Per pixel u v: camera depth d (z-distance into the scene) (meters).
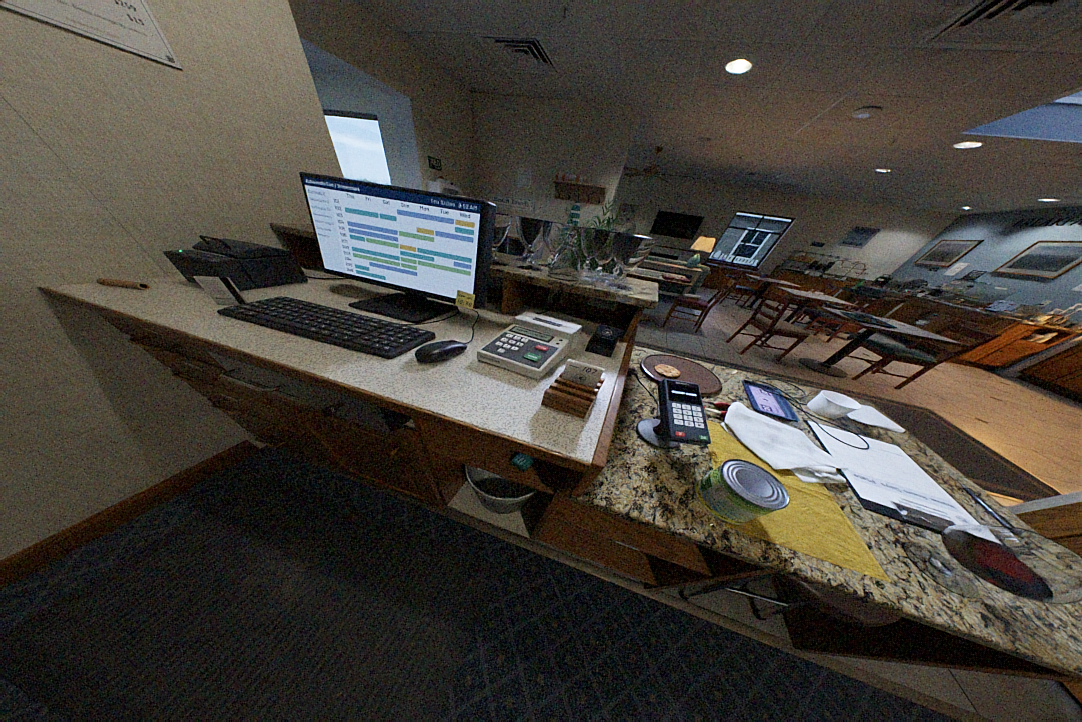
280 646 0.634
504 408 0.416
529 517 0.900
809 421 0.731
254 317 0.538
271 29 0.676
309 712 0.561
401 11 1.929
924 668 0.770
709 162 4.301
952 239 4.981
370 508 0.942
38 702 0.530
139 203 0.611
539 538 0.846
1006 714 0.710
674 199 6.186
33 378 0.584
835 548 0.417
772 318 2.565
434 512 0.961
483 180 3.701
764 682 0.699
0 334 0.533
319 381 0.423
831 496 0.508
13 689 0.538
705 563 0.612
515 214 3.872
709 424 0.658
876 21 1.418
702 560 0.616
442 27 2.033
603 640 0.726
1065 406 2.872
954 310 3.935
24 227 0.512
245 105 0.689
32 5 0.444
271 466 1.026
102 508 0.758
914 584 0.386
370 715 0.568
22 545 0.662
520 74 2.532
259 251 0.670
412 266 0.617
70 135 0.515
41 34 0.460
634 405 0.686
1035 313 3.493
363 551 0.824
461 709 0.594
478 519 0.961
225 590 0.705
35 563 0.684
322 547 0.818
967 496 0.564
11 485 0.614
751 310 5.058
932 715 0.689
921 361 2.384
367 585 0.754
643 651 0.718
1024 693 0.753
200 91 0.622
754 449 0.584
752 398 0.803
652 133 3.468
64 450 0.659
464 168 3.488
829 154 3.232
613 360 0.624
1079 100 2.051
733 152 3.682
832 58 1.720
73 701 0.535
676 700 0.650
